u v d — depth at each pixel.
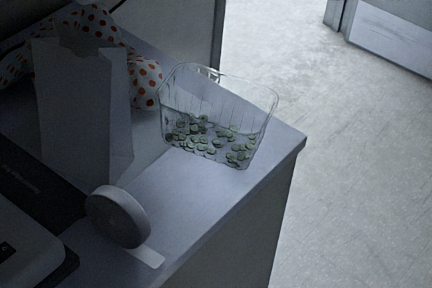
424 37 2.720
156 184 1.169
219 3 1.995
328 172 2.450
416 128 2.636
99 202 1.028
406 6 2.693
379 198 2.385
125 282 1.035
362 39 2.902
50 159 1.163
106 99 1.032
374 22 2.820
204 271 1.197
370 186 2.419
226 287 1.342
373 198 2.383
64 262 1.009
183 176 1.185
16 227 0.985
